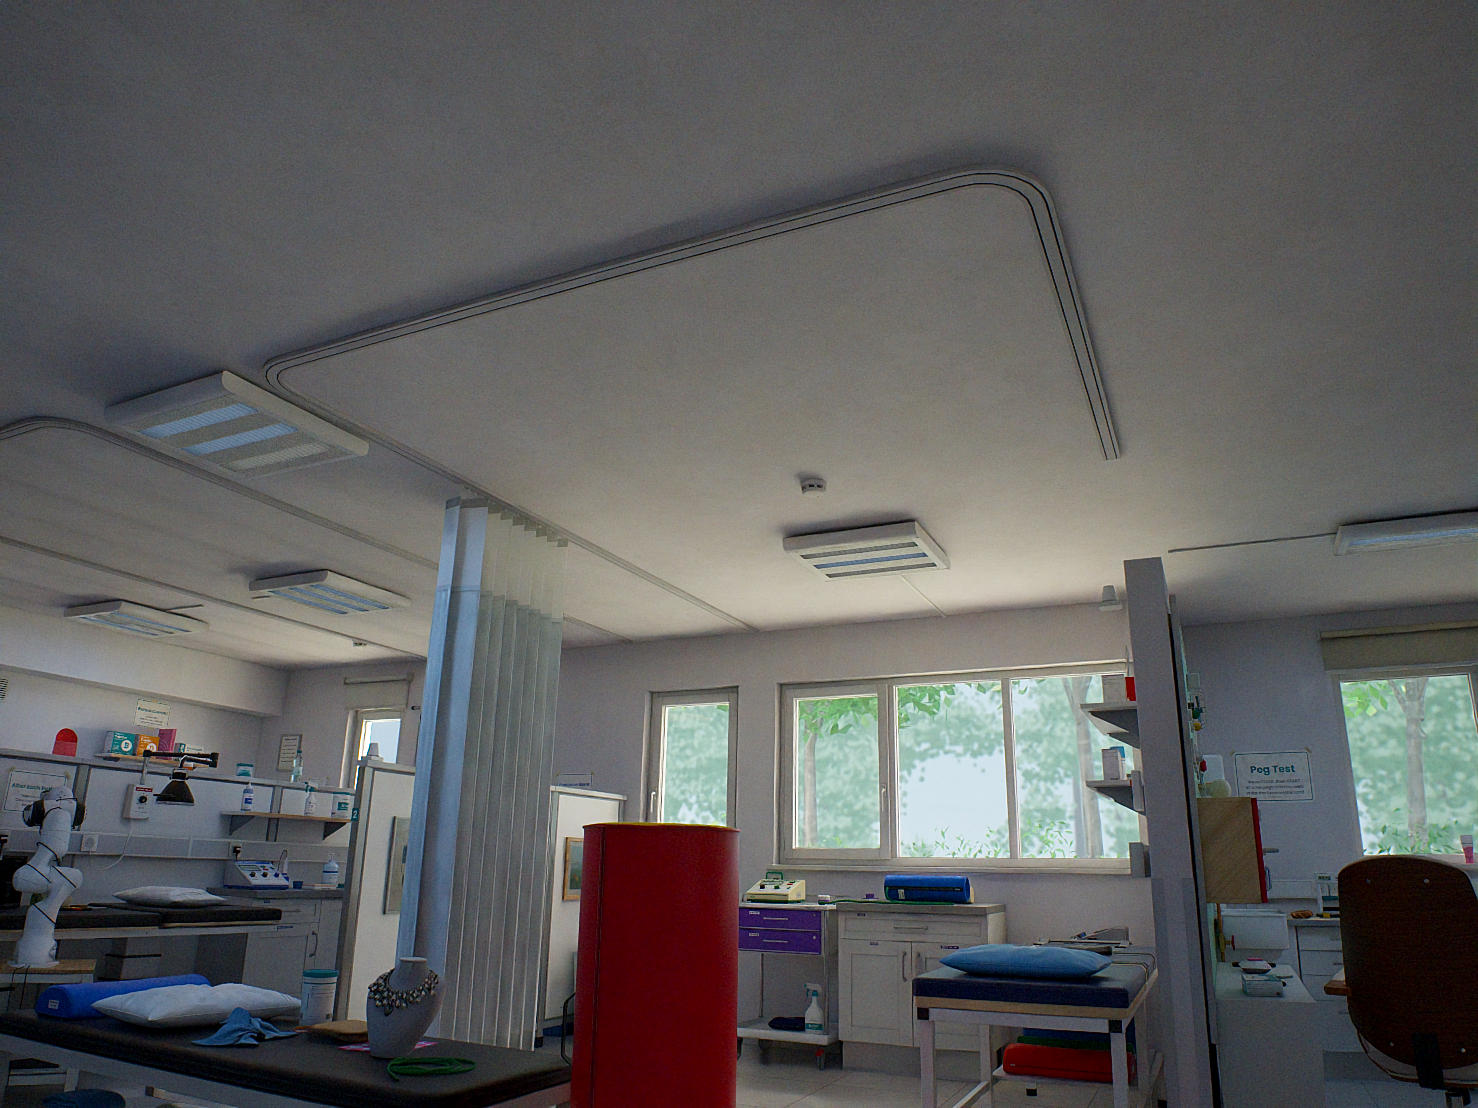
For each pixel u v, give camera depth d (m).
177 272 2.567
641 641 6.805
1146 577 3.481
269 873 5.703
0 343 2.934
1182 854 3.186
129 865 5.193
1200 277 2.504
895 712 6.017
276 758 8.035
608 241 2.424
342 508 4.329
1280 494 3.935
